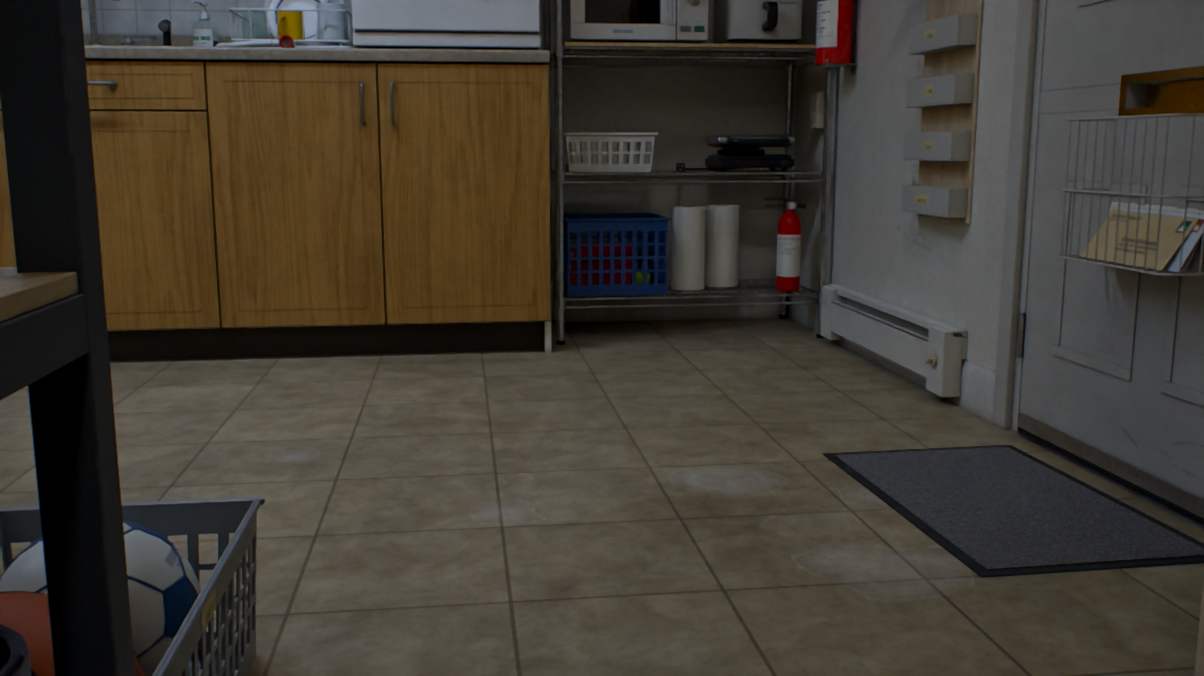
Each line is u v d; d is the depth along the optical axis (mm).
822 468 2135
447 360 3228
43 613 922
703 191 3927
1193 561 1648
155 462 2182
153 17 3579
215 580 1082
